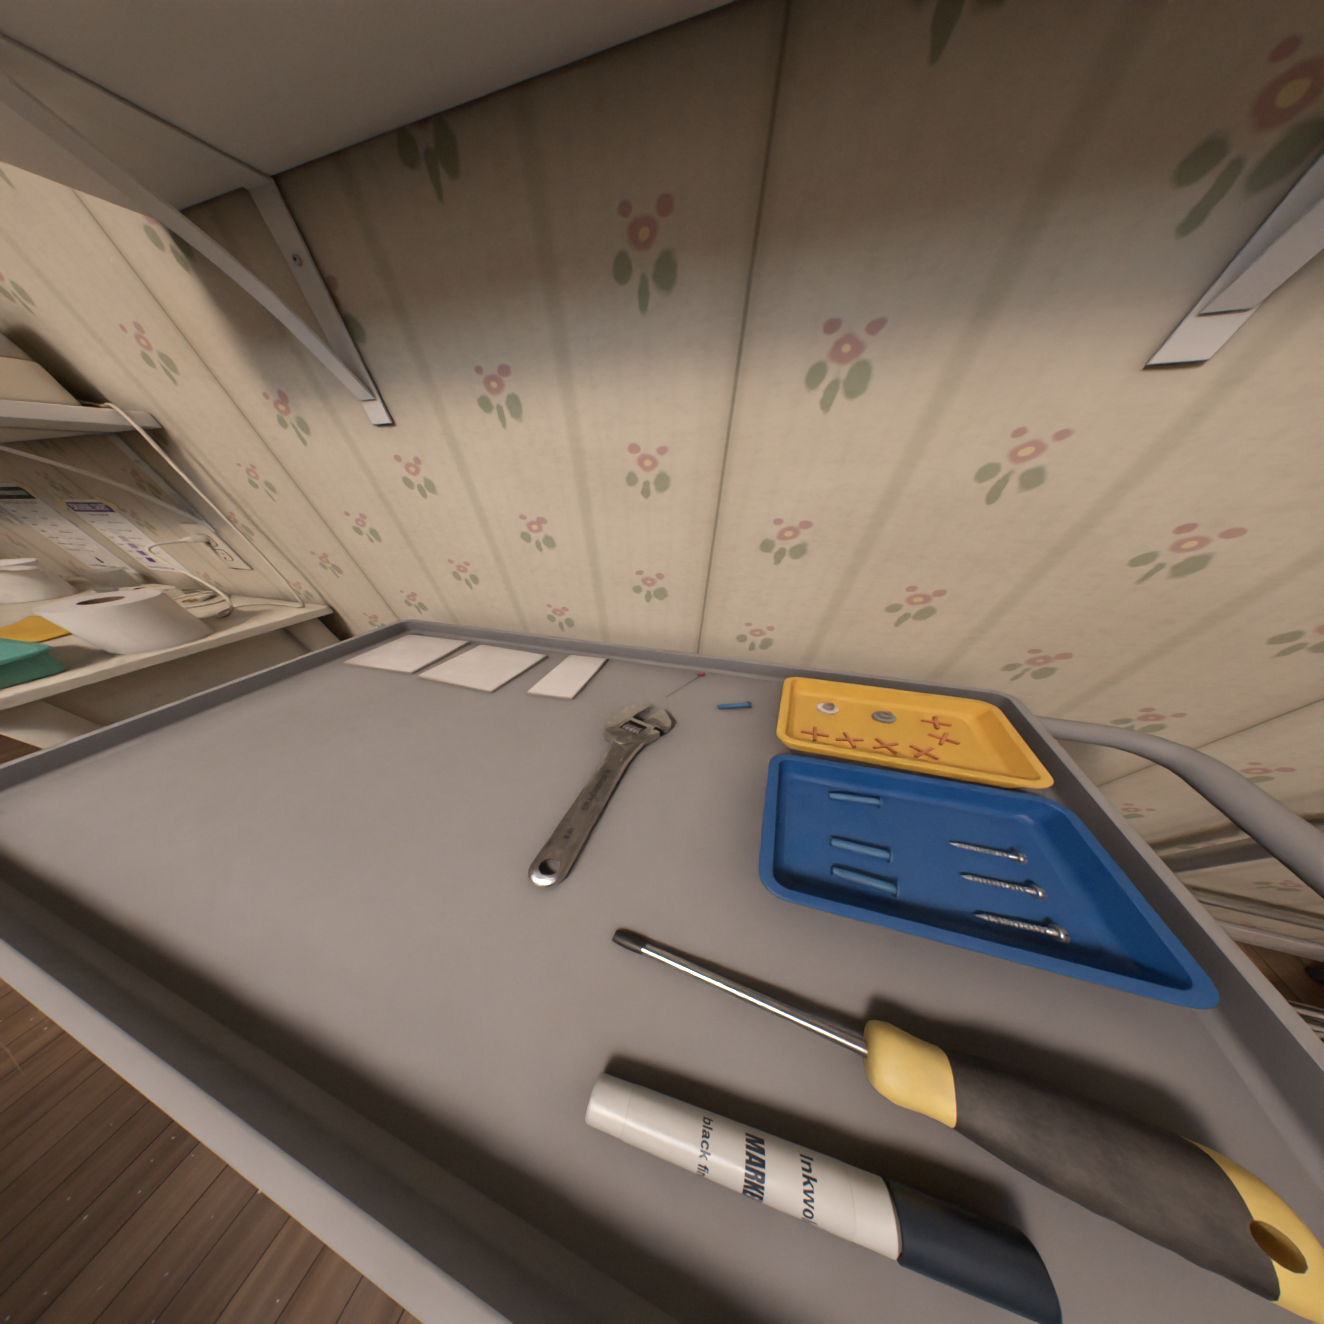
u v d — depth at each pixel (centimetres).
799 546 34.1
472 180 22.3
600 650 47.8
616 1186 12.4
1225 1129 13.2
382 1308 38.4
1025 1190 12.2
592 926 19.5
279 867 22.8
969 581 32.2
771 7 16.0
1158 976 16.3
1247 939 64.7
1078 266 18.7
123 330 36.9
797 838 23.7
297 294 29.9
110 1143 48.4
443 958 18.3
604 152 20.2
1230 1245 10.1
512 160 21.3
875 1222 11.0
